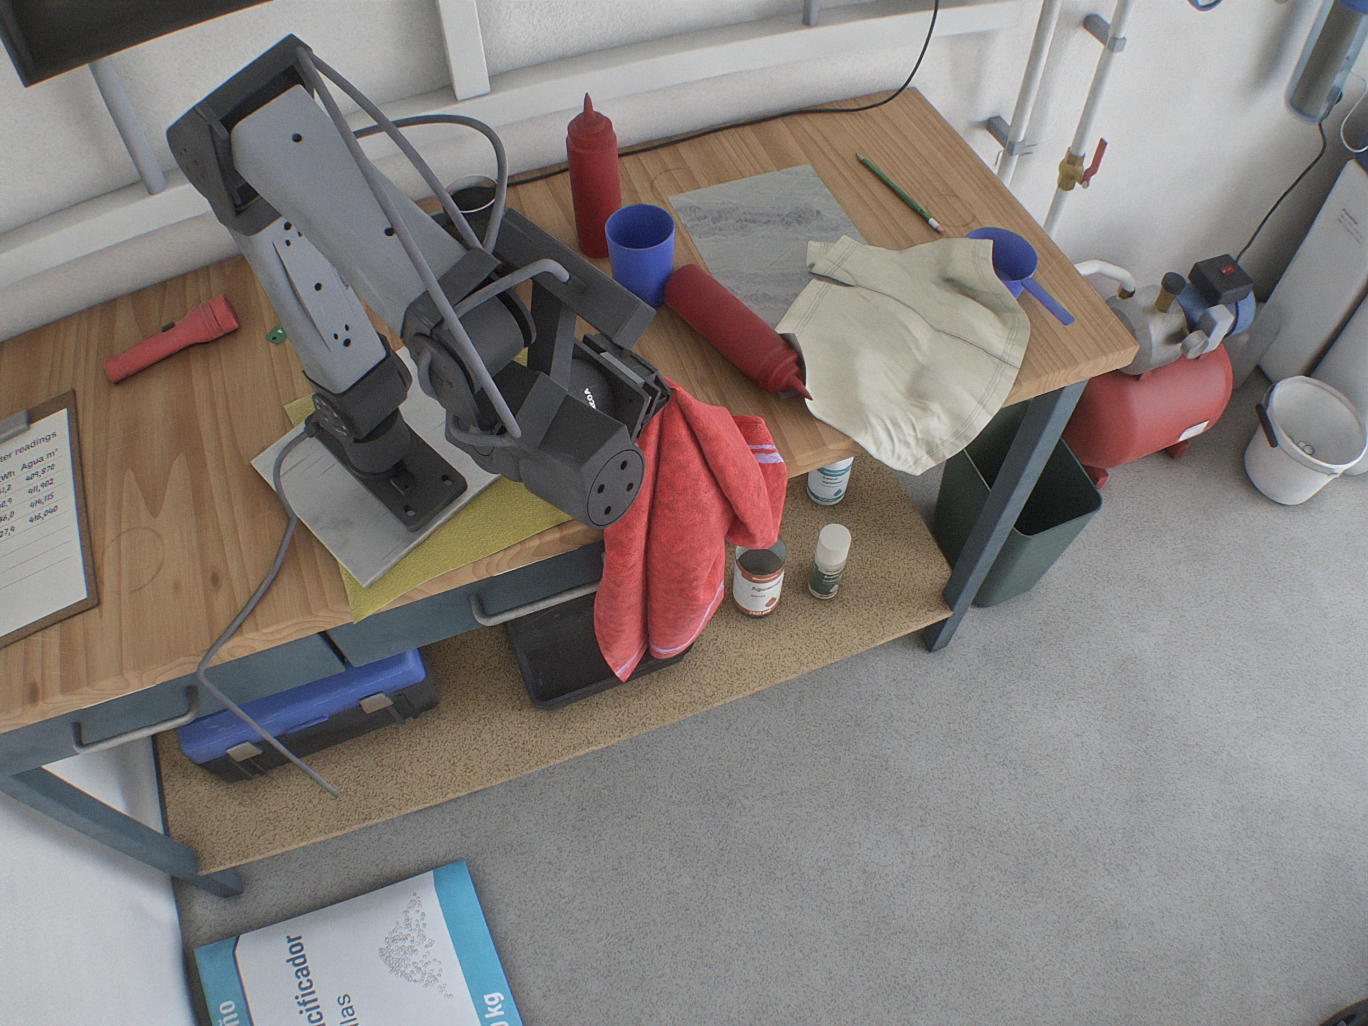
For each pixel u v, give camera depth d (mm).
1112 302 1681
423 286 555
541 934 1485
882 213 1139
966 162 1200
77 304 1058
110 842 1150
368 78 996
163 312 1056
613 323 567
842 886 1531
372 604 845
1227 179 1774
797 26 1114
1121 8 1216
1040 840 1565
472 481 908
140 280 1075
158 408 975
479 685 1541
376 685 1366
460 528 890
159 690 882
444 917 1435
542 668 1556
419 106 1022
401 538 873
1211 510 1940
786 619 1610
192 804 1411
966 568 1511
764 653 1575
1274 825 1555
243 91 539
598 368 690
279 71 549
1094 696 1713
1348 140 1817
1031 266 1033
